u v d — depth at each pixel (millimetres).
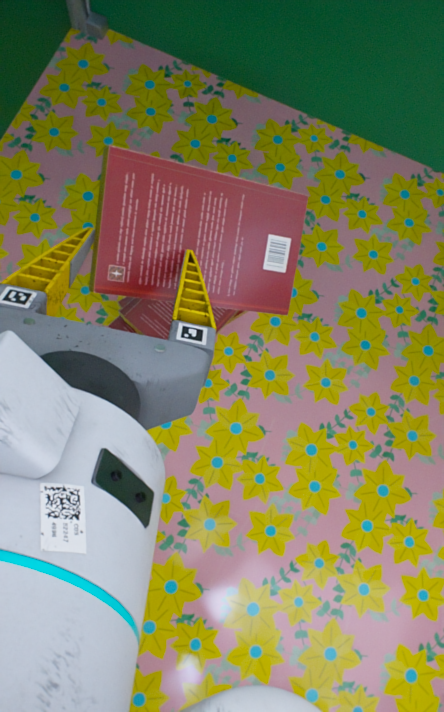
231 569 728
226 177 407
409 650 729
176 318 304
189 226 402
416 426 804
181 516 737
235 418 777
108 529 160
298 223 445
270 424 781
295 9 735
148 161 378
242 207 418
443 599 750
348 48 760
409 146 888
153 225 390
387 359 824
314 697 702
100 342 259
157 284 401
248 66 864
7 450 148
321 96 862
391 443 794
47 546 142
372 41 735
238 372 794
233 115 896
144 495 182
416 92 784
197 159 869
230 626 711
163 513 736
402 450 793
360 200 885
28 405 154
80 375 223
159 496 202
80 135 857
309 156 894
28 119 853
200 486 749
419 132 851
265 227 431
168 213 393
